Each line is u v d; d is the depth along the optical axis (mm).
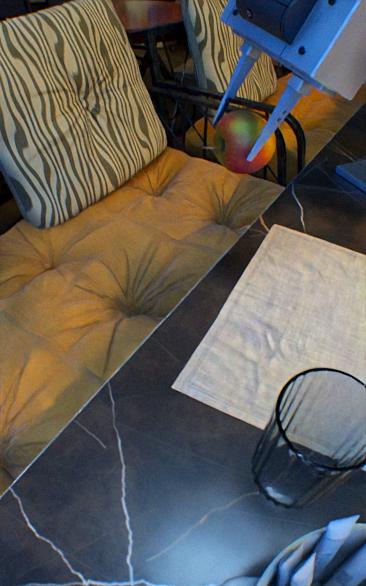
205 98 1184
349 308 400
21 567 225
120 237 864
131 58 949
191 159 1137
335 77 258
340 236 486
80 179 875
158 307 781
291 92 291
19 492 262
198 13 1118
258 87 1383
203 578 228
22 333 681
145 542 244
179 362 350
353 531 188
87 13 820
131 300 809
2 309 707
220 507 264
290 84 289
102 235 869
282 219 505
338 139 698
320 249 464
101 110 899
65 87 807
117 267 816
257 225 493
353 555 193
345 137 708
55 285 769
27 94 738
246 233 481
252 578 180
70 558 233
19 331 684
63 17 773
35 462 280
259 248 461
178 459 289
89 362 635
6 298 744
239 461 289
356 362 353
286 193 549
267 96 1470
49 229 875
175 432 304
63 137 821
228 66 1244
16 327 689
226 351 359
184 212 966
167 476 279
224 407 320
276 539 247
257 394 329
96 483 272
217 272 431
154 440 299
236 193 1021
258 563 236
